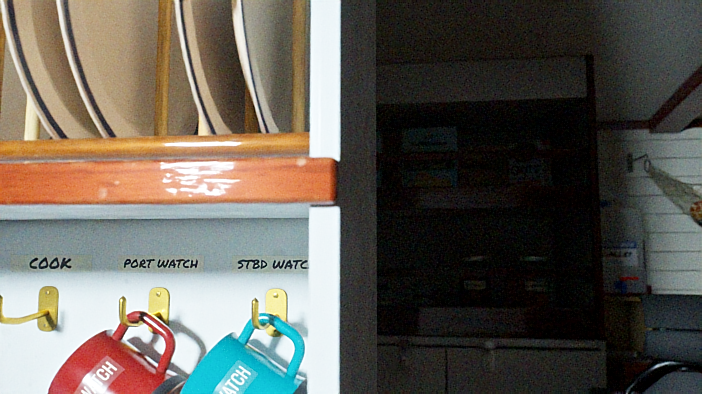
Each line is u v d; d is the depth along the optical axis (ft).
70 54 1.171
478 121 7.144
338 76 1.122
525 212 6.841
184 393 1.603
